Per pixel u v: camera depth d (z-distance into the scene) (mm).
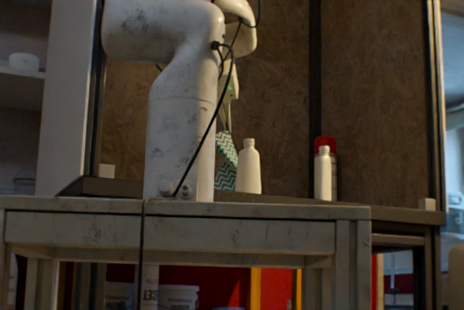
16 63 2128
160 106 948
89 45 1377
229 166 1777
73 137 1425
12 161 2412
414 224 1606
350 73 2098
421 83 1776
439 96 1693
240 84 2173
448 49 4375
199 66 957
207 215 803
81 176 1329
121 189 1345
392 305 4631
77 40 1514
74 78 1493
